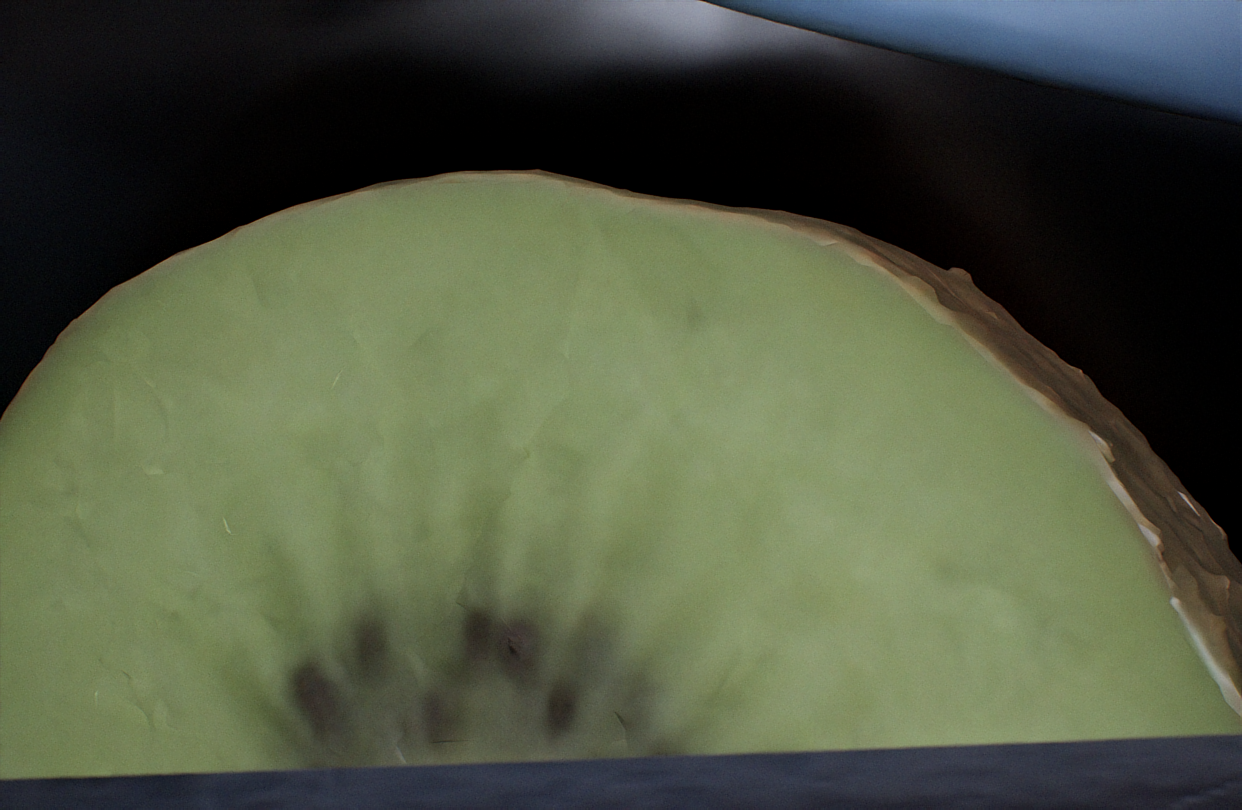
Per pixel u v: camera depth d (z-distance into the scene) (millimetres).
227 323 105
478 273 101
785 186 127
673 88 126
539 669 100
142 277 106
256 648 104
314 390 103
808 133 127
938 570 94
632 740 98
